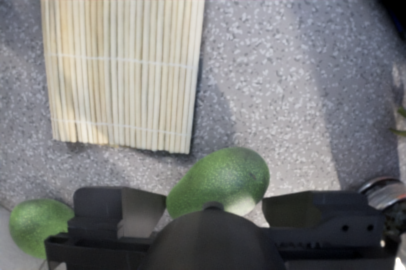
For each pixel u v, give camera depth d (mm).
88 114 182
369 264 89
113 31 154
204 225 77
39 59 171
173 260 59
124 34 155
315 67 167
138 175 217
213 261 55
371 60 161
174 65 162
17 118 194
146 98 175
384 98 173
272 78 172
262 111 185
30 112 192
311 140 194
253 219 237
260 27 156
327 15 149
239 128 192
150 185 222
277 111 184
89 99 177
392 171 205
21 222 183
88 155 209
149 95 173
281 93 177
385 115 180
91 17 150
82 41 156
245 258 58
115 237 117
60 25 150
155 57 161
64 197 233
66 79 167
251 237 73
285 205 140
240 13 153
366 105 177
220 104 183
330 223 95
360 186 214
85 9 147
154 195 166
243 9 151
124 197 125
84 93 175
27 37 163
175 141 187
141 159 209
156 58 161
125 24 152
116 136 190
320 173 209
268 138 195
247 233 75
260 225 240
